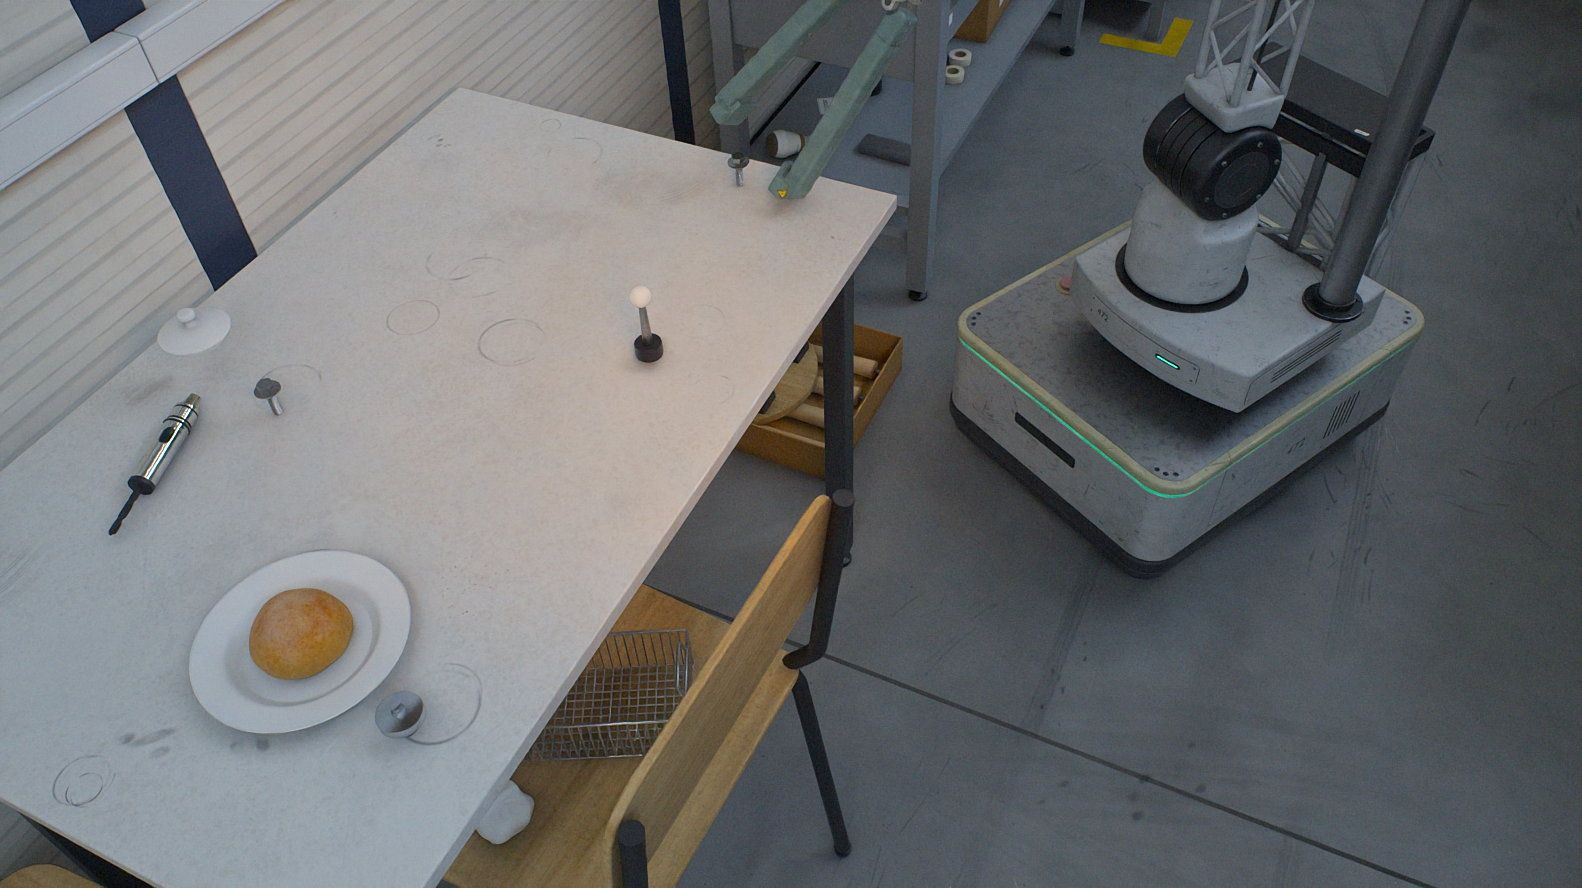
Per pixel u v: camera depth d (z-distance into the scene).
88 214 1.358
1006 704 1.908
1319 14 3.308
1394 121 1.635
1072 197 2.791
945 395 2.374
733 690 1.145
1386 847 1.731
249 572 1.202
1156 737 1.860
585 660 1.134
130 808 1.035
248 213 1.565
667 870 1.278
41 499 1.278
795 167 1.526
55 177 1.309
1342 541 2.100
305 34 1.563
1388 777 1.803
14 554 1.229
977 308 2.119
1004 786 1.815
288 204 1.623
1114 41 3.248
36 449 1.328
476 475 1.279
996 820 1.779
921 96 2.208
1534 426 2.264
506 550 1.210
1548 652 1.937
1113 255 1.990
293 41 1.549
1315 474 2.204
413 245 1.550
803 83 3.085
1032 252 2.661
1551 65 3.095
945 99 2.722
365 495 1.266
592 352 1.402
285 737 1.076
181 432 1.311
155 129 1.403
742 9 2.258
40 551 1.230
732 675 1.114
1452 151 2.860
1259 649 1.960
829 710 1.912
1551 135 2.889
